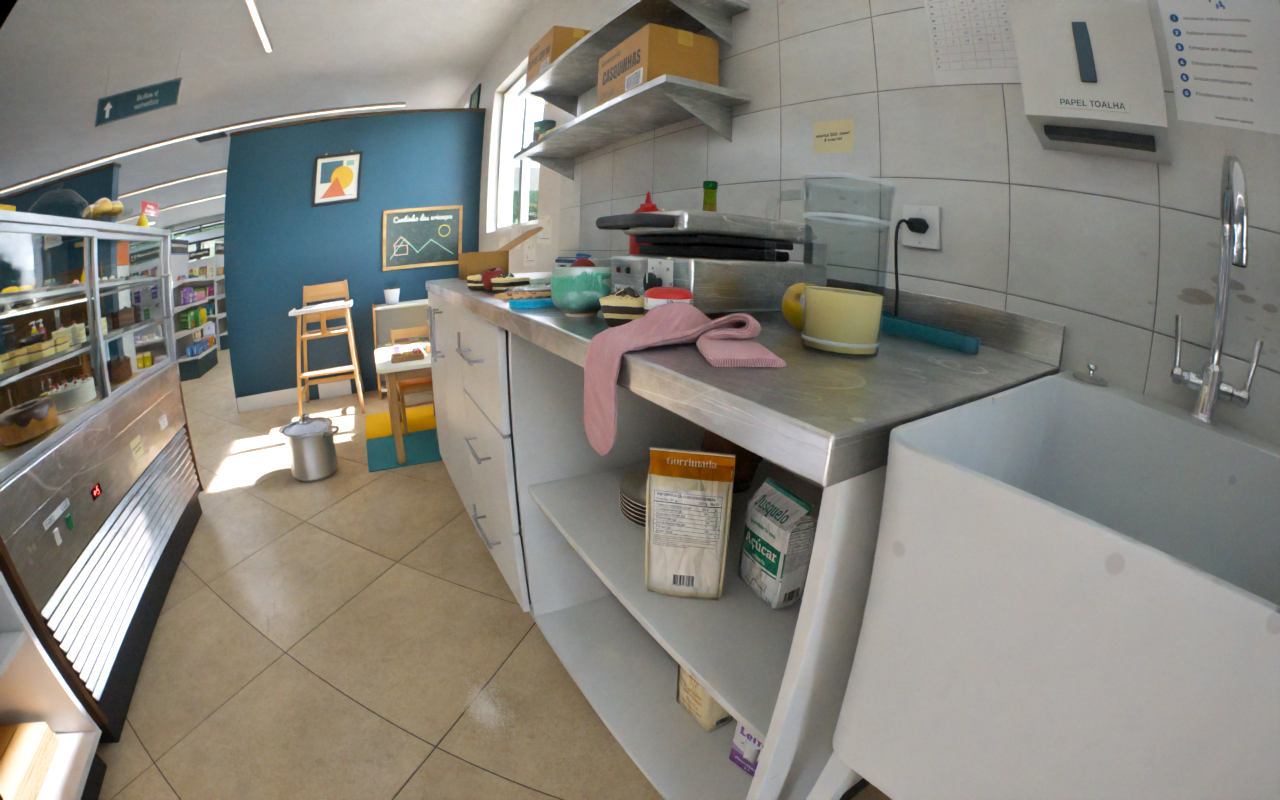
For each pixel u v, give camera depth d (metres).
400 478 2.247
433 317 1.702
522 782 0.856
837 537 0.387
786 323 0.841
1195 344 0.430
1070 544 0.212
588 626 1.240
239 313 2.852
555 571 1.258
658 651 1.161
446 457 2.084
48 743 0.288
